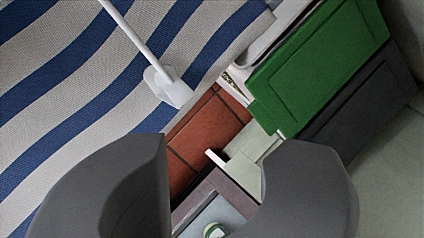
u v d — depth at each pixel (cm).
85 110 56.3
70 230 16.5
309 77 137.9
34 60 51.2
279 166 19.7
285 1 132.2
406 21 155.8
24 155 55.0
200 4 57.7
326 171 19.5
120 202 18.8
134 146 21.3
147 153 20.6
